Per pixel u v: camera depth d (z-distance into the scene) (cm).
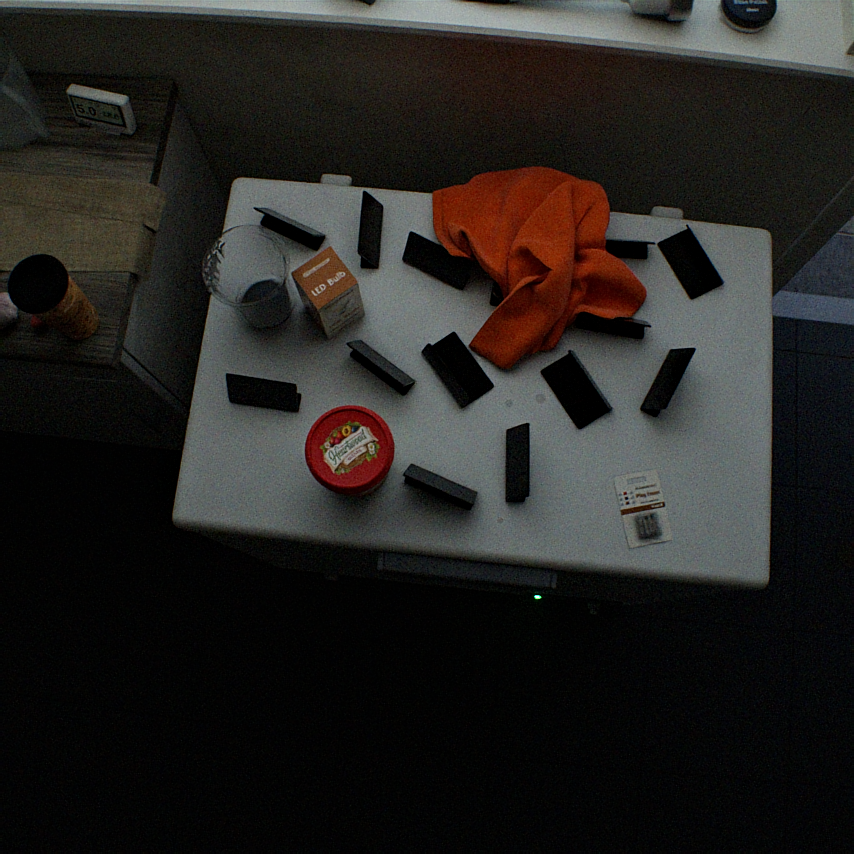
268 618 203.5
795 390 215.8
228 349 126.0
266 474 121.6
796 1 115.5
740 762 194.6
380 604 204.1
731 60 113.8
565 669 200.2
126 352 134.4
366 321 126.9
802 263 177.8
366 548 120.0
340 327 125.0
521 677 199.8
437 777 194.7
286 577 205.8
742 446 122.0
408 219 130.8
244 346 126.1
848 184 134.0
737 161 143.2
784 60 113.1
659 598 163.6
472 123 142.0
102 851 190.9
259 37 125.2
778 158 140.6
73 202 131.8
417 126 144.6
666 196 157.6
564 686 199.3
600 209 124.5
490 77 129.3
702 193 154.9
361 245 124.5
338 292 114.8
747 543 118.7
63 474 212.1
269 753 196.1
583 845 190.7
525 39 115.0
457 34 115.6
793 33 114.2
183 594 204.9
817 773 193.7
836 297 221.5
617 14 114.9
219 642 202.2
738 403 123.5
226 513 120.3
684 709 197.7
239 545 145.6
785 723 196.6
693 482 120.8
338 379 124.8
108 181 132.0
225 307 127.6
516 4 115.3
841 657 200.0
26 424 192.9
